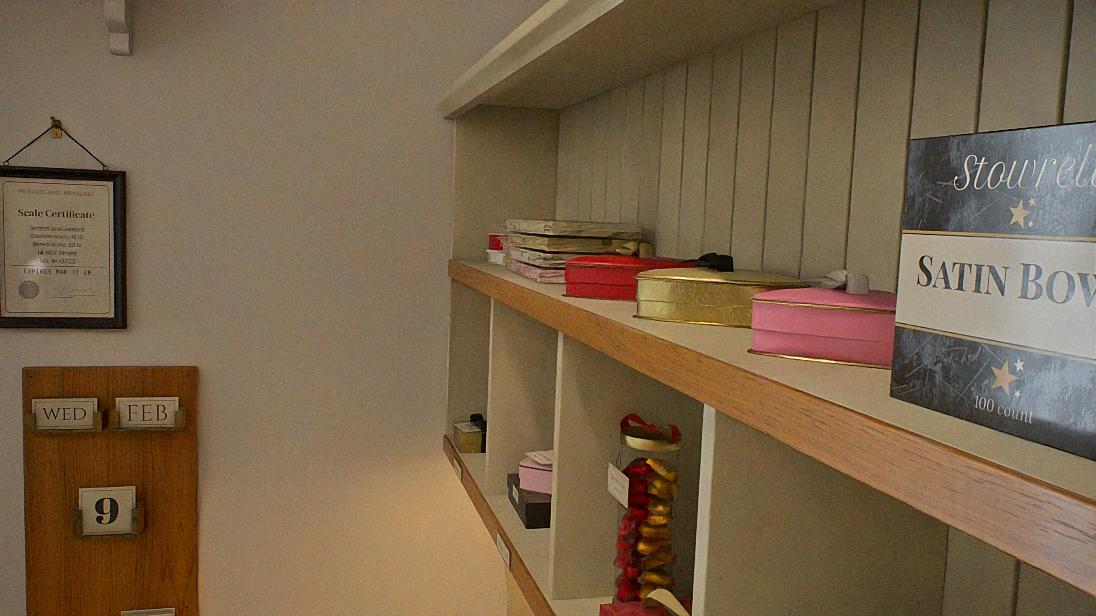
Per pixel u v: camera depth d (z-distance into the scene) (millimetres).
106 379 1505
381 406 1639
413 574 1688
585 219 1475
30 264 1466
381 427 1643
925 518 628
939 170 426
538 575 1020
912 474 374
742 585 597
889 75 706
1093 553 288
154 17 1478
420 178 1613
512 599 1717
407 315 1633
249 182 1542
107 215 1486
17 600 1521
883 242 711
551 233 1121
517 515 1220
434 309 1645
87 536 1485
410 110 1596
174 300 1532
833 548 612
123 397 1515
